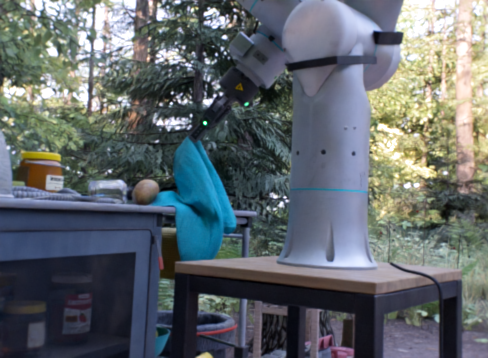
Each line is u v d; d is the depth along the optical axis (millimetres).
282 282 865
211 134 8132
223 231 1344
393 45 1091
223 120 6752
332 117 991
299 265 975
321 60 984
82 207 984
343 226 981
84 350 1008
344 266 960
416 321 5202
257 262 1028
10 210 869
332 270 938
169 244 1698
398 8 1072
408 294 892
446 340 1086
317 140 994
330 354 3013
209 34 6732
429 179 12570
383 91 15019
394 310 847
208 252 1252
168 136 8735
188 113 6778
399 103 20517
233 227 1343
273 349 3744
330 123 990
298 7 1023
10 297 866
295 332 1240
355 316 805
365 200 1013
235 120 6815
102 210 1030
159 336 1534
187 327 951
